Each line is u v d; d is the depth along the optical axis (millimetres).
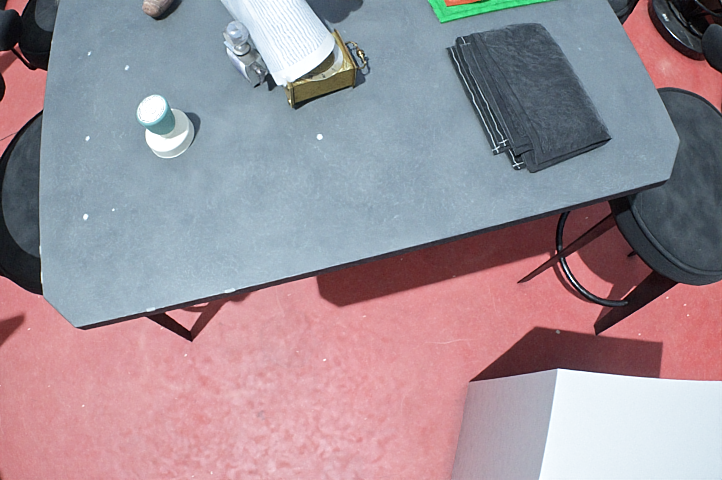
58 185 659
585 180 630
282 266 614
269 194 640
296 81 629
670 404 694
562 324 1578
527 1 709
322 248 618
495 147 639
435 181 637
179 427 1531
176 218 636
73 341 1618
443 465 1474
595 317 1579
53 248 632
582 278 1617
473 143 649
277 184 643
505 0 710
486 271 1637
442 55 688
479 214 623
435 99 669
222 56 703
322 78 632
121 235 633
